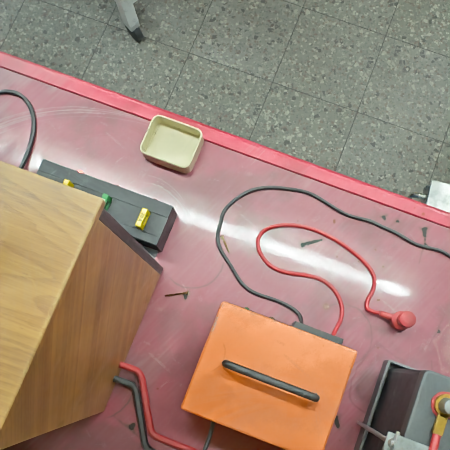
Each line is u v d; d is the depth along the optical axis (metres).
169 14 1.853
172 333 0.830
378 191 0.870
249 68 1.822
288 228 0.859
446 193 1.142
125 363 0.801
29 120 0.885
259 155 0.879
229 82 1.813
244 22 1.851
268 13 1.857
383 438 0.650
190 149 0.876
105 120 0.886
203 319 0.834
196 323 0.833
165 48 1.832
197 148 0.851
